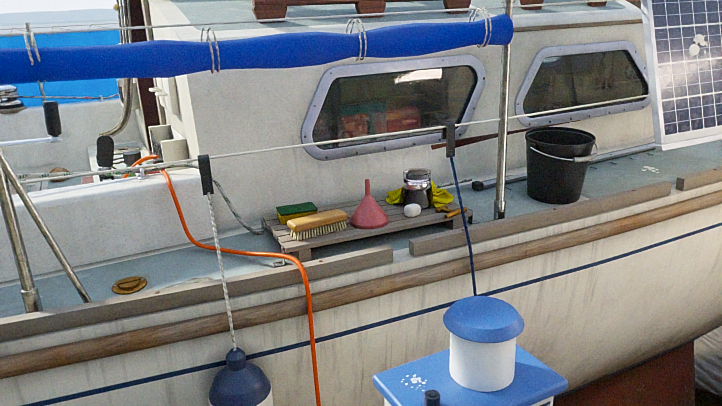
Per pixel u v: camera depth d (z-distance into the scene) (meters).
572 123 2.189
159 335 1.253
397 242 1.554
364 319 1.463
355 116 1.800
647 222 1.759
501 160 1.568
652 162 2.102
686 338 2.464
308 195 1.754
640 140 2.358
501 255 1.554
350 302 1.406
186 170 1.621
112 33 3.379
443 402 0.993
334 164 1.779
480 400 0.994
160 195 1.516
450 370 1.066
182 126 1.774
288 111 1.694
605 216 1.702
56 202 1.411
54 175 1.483
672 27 1.618
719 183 1.906
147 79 2.609
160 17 1.774
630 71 2.306
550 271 1.680
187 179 1.544
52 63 1.086
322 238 1.479
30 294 1.215
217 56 1.193
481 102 1.991
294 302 1.350
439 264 1.495
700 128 1.675
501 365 1.002
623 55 2.278
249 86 1.635
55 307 1.290
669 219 1.841
